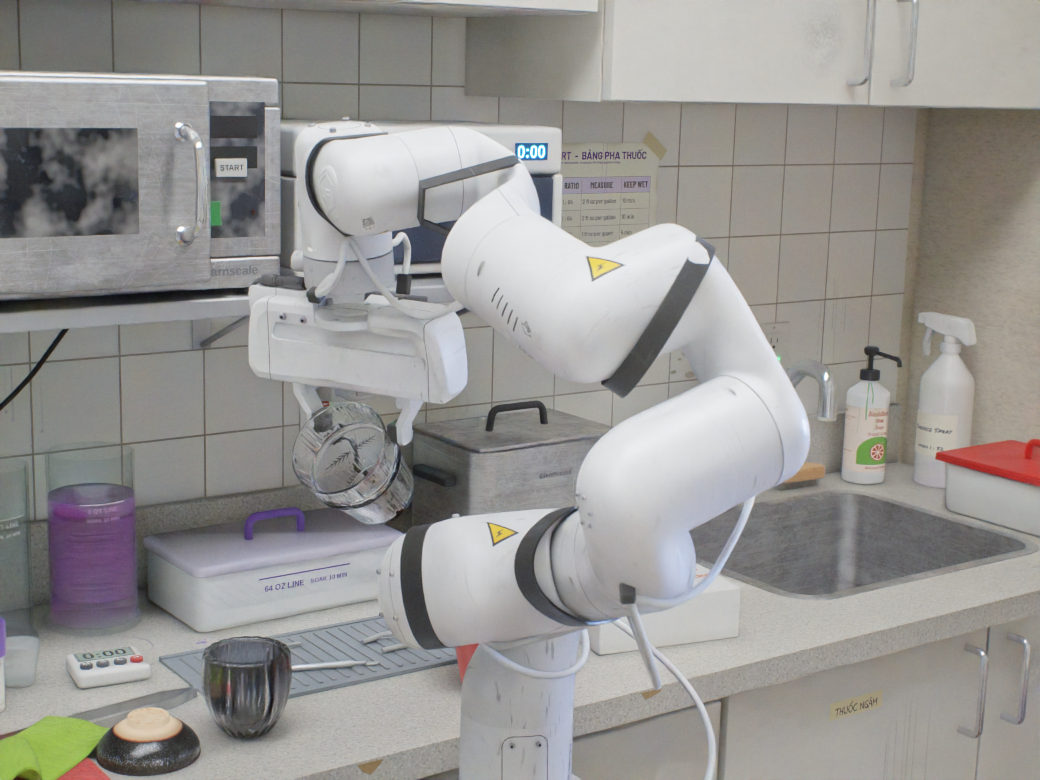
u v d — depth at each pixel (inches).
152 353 76.77
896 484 102.44
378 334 52.92
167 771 57.57
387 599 50.75
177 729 58.65
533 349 42.58
